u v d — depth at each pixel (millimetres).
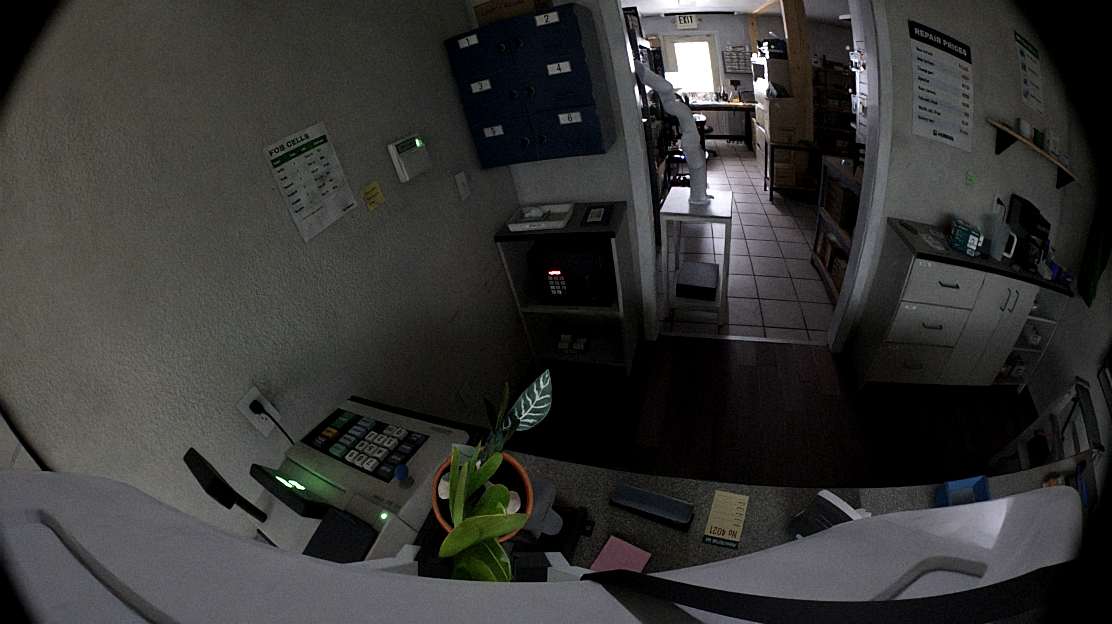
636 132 1432
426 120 1172
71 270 255
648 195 1632
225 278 617
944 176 853
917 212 1049
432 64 1136
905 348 1210
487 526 78
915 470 1045
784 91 2721
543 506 444
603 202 1727
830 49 3520
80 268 276
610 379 2051
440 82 1199
